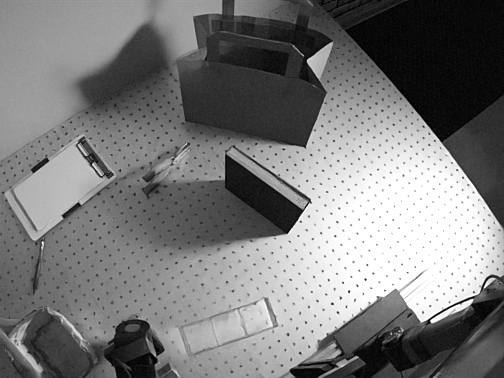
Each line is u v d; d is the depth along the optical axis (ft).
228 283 3.173
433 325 2.252
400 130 3.525
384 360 2.822
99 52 3.129
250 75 2.776
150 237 3.292
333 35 3.839
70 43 2.862
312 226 3.289
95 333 3.076
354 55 3.766
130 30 3.114
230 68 2.755
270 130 3.389
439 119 6.281
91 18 2.772
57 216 3.314
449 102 6.375
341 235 3.262
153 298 3.150
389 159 3.445
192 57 2.831
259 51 3.259
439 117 6.291
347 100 3.620
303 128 3.213
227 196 3.378
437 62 6.617
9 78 2.779
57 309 3.133
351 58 3.756
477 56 6.673
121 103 3.655
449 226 3.282
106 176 3.430
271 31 2.974
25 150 3.545
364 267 3.182
